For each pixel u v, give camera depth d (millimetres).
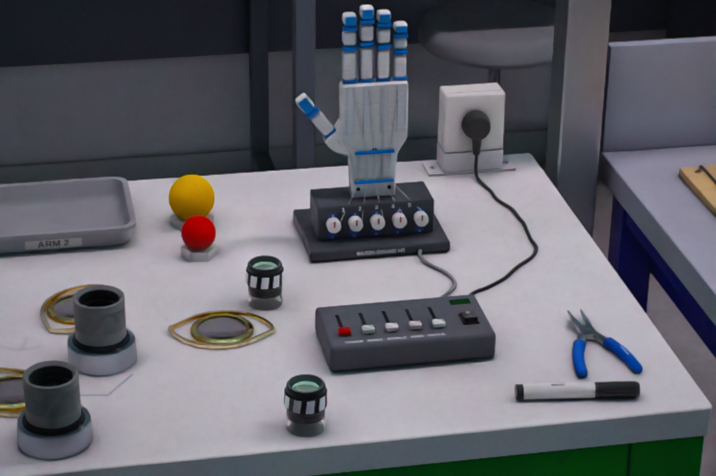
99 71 4177
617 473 1959
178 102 4250
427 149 4425
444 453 1894
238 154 4330
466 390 1963
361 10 2156
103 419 1900
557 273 2217
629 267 2587
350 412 1919
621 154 2551
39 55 4090
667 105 2543
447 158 2467
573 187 2517
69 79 4171
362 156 2235
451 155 2466
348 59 2178
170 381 1972
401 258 2248
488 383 1977
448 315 2045
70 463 1824
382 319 2035
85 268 2213
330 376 1986
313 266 2225
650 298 3867
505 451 1909
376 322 2028
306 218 2312
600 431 1922
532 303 2146
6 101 4164
